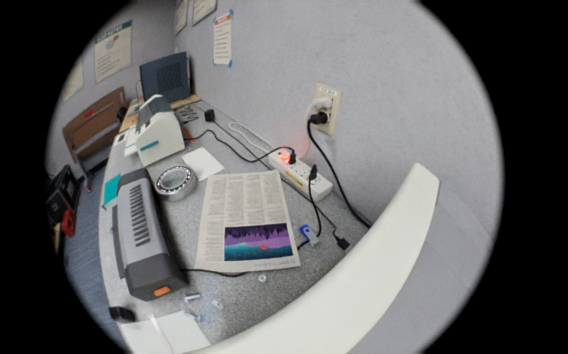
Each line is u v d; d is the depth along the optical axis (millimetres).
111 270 234
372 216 394
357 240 362
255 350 53
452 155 175
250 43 475
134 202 317
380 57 216
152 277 204
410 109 222
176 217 392
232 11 436
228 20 487
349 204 420
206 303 248
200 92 1111
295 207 435
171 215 395
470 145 130
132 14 653
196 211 412
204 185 480
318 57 326
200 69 950
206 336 192
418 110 209
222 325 217
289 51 379
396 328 63
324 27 263
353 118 339
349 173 411
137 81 1478
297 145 531
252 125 700
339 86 327
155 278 204
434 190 141
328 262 326
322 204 444
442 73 127
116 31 675
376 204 372
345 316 67
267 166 545
